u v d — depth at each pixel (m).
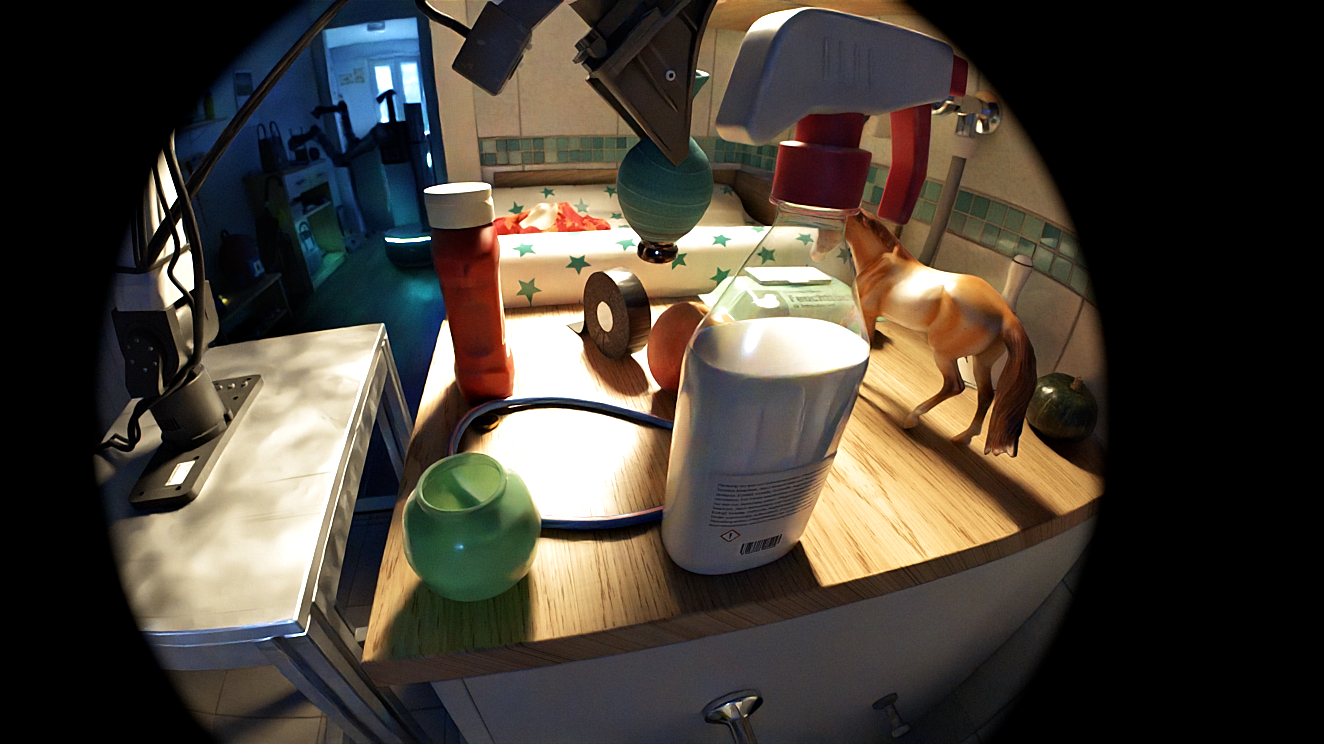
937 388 0.404
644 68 0.250
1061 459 0.316
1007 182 0.396
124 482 0.340
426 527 0.269
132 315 0.289
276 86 2.949
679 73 0.264
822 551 0.255
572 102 0.841
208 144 2.182
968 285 0.278
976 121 0.390
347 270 3.550
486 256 0.305
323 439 0.398
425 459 0.319
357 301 2.972
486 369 0.350
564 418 0.361
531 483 0.300
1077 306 0.343
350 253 3.966
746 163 0.939
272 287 2.637
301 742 0.867
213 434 0.379
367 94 8.320
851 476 0.306
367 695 0.337
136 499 0.312
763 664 0.283
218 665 0.265
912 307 0.312
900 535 0.262
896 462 0.318
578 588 0.236
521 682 0.234
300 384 0.477
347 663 0.314
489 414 0.362
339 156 3.042
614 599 0.231
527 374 0.418
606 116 0.866
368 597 1.187
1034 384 0.256
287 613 0.257
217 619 0.248
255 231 2.780
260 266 2.469
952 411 0.372
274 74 0.247
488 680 0.227
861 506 0.283
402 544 0.258
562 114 0.850
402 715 0.409
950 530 0.264
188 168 1.969
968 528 0.264
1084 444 0.331
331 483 0.353
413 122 3.045
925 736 0.560
